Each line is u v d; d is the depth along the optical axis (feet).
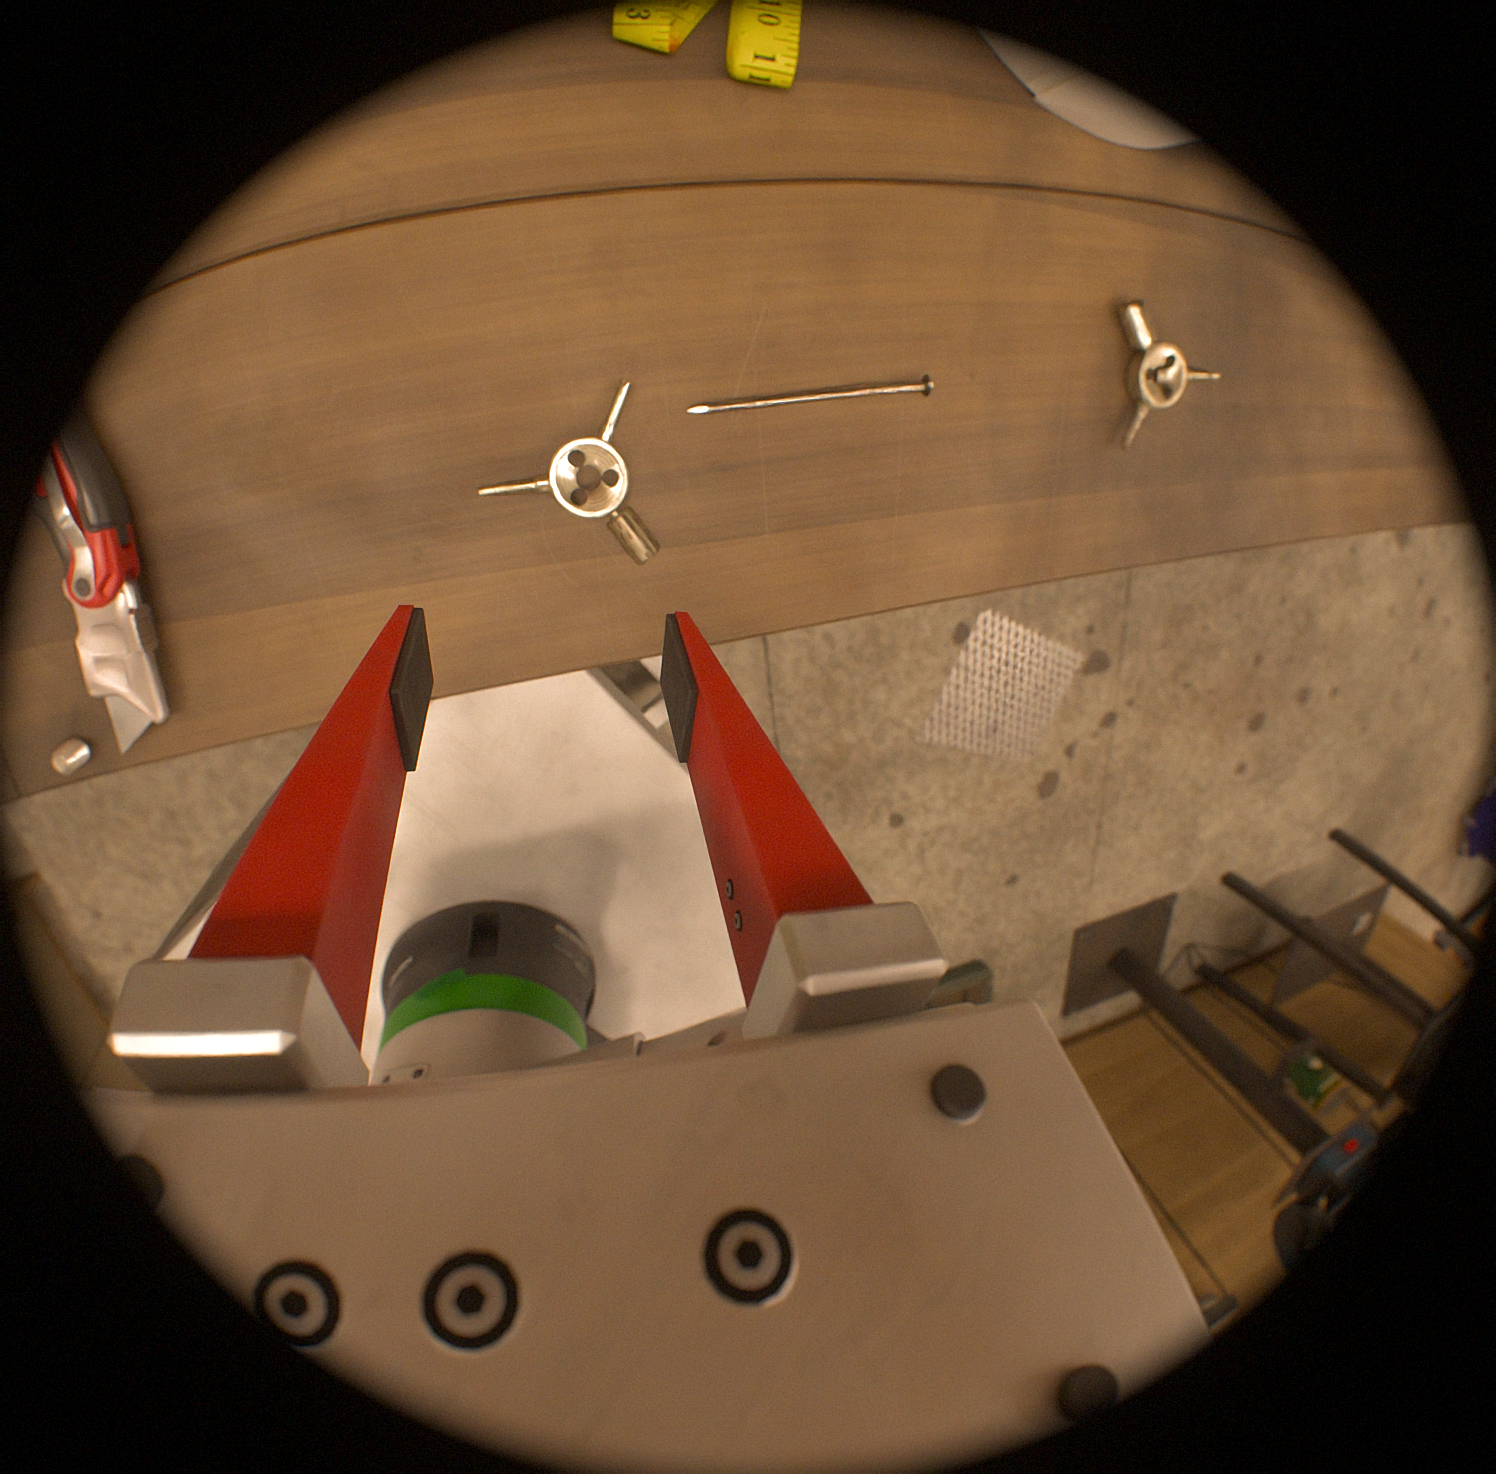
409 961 1.390
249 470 0.700
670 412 0.800
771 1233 0.185
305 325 0.658
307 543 0.750
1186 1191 5.085
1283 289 0.929
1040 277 0.839
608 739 1.416
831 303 0.793
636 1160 0.196
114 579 0.651
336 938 0.268
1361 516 1.166
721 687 0.435
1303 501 1.110
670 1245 0.179
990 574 1.004
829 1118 0.216
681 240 0.724
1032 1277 0.183
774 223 0.739
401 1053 1.152
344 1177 0.175
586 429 0.784
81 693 0.733
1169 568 4.751
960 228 0.790
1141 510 1.028
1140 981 6.038
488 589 0.828
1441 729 6.811
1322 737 6.080
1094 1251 0.191
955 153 0.748
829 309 0.796
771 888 0.306
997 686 4.752
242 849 1.928
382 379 0.703
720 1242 0.181
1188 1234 4.745
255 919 0.246
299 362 0.672
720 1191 0.193
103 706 0.748
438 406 0.731
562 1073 0.217
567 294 0.718
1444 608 5.965
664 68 0.637
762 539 0.893
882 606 0.979
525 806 1.428
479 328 0.709
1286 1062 4.363
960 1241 0.190
